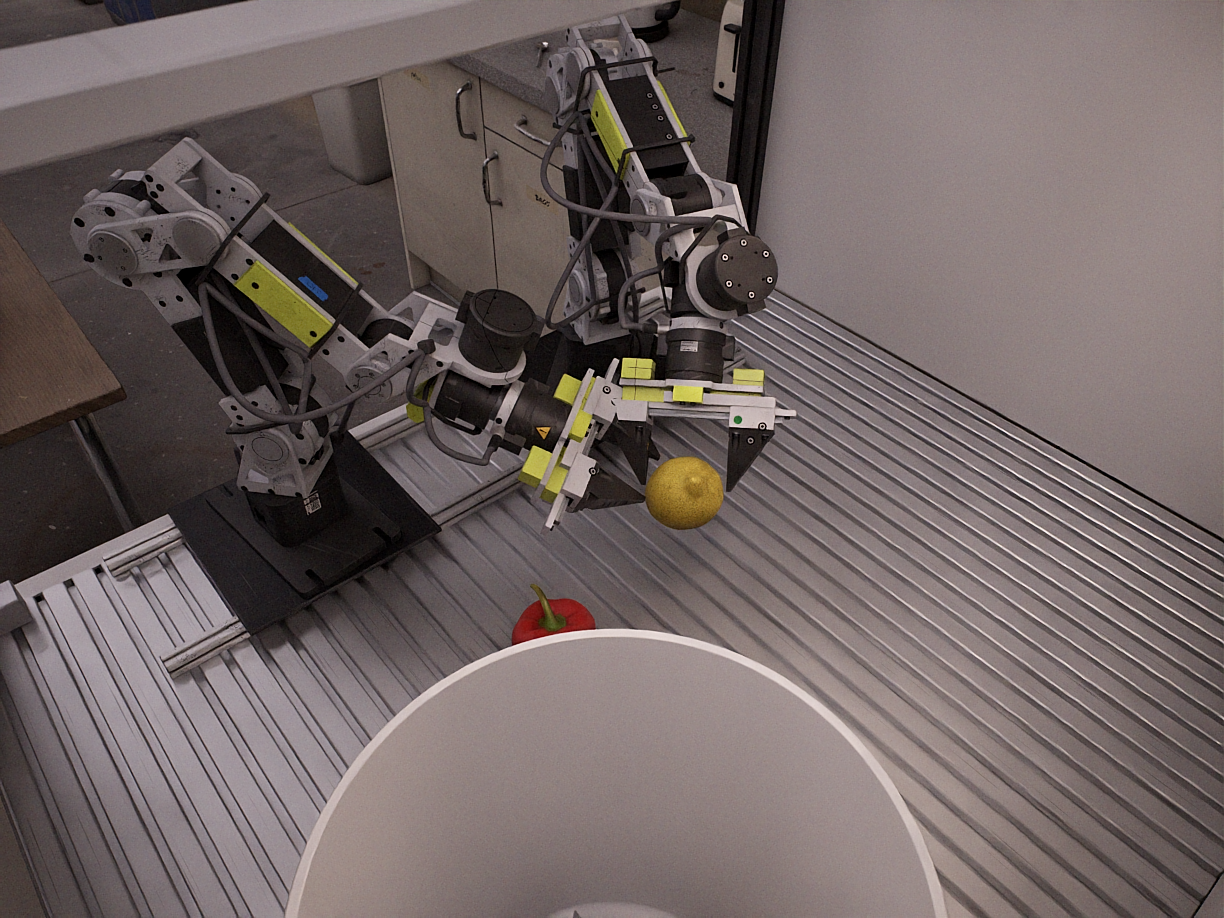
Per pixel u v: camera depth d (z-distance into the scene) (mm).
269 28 239
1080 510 1104
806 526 1078
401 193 2776
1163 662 943
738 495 1115
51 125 210
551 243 2243
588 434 883
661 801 638
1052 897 779
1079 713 897
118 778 834
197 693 901
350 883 479
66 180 3571
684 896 715
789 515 1091
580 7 288
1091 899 766
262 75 235
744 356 1302
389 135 2669
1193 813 823
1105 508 1109
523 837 648
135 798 833
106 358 2725
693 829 648
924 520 1092
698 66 2054
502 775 587
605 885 730
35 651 934
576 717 575
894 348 1329
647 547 1066
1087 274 1059
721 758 579
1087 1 934
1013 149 1062
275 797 835
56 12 5058
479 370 817
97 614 970
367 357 815
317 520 1001
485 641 965
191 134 3901
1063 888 773
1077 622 982
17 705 888
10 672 915
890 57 1131
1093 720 903
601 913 746
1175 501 1098
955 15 1045
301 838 807
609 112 911
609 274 1106
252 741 863
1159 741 876
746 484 1129
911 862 443
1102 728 886
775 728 527
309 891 427
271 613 941
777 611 985
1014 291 1140
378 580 1009
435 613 977
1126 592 1011
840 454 1173
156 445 2444
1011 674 930
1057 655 948
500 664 517
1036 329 1140
